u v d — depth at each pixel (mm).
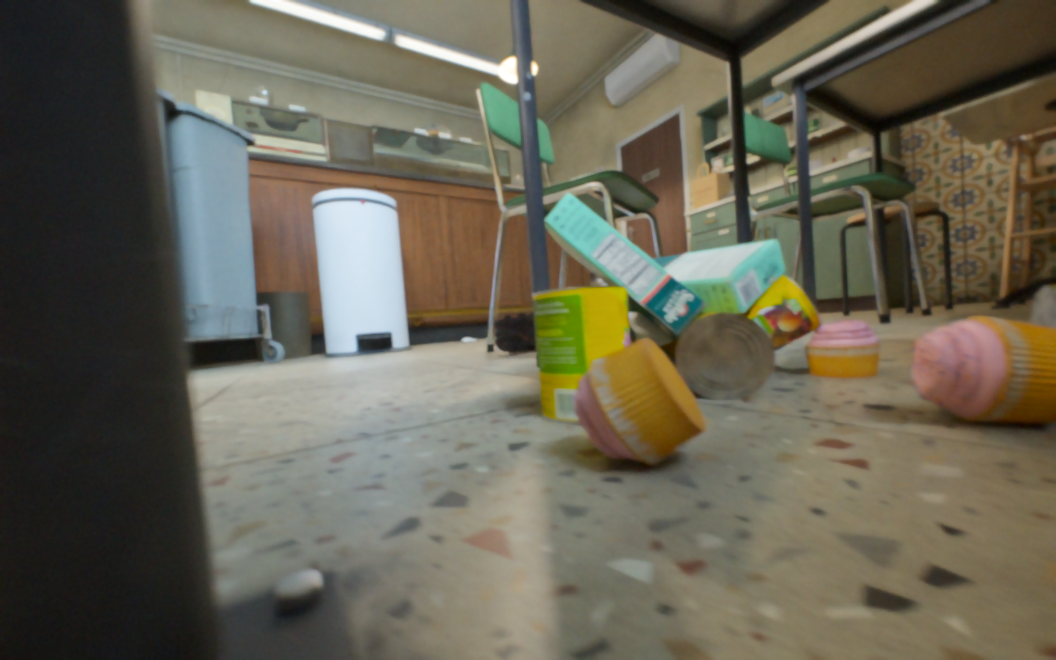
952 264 2276
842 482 165
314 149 2197
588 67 4428
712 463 196
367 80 4359
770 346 315
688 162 3672
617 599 106
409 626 102
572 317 286
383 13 3468
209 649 75
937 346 222
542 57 4203
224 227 1369
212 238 1330
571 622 100
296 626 100
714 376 332
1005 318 962
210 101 1960
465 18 3594
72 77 59
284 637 97
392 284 1708
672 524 142
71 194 59
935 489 153
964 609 94
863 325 380
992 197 2127
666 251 3988
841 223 2335
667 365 208
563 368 291
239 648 94
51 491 57
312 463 245
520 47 652
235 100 2013
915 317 1288
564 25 3772
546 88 4765
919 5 878
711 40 897
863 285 2268
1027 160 1962
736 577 112
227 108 1995
